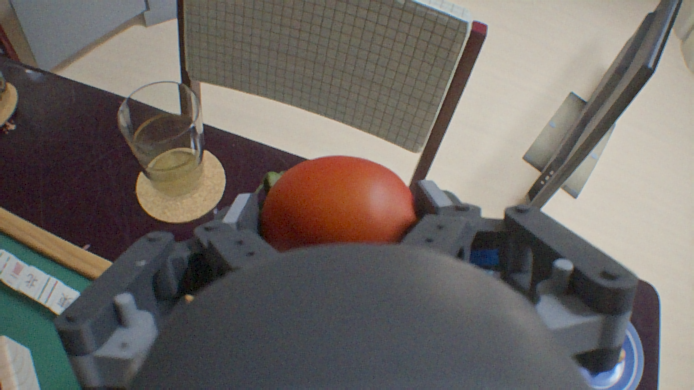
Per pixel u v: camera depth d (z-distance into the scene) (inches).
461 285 2.06
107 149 17.75
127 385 2.15
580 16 71.71
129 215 16.33
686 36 74.35
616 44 68.97
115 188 16.85
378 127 26.81
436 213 5.99
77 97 19.04
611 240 46.65
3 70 19.47
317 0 22.27
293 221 6.60
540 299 4.01
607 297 3.54
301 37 24.05
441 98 23.92
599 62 64.76
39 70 19.77
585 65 63.52
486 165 49.78
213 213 16.88
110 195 16.65
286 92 27.14
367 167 6.76
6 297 13.36
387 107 25.52
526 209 5.34
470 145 51.03
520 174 49.79
